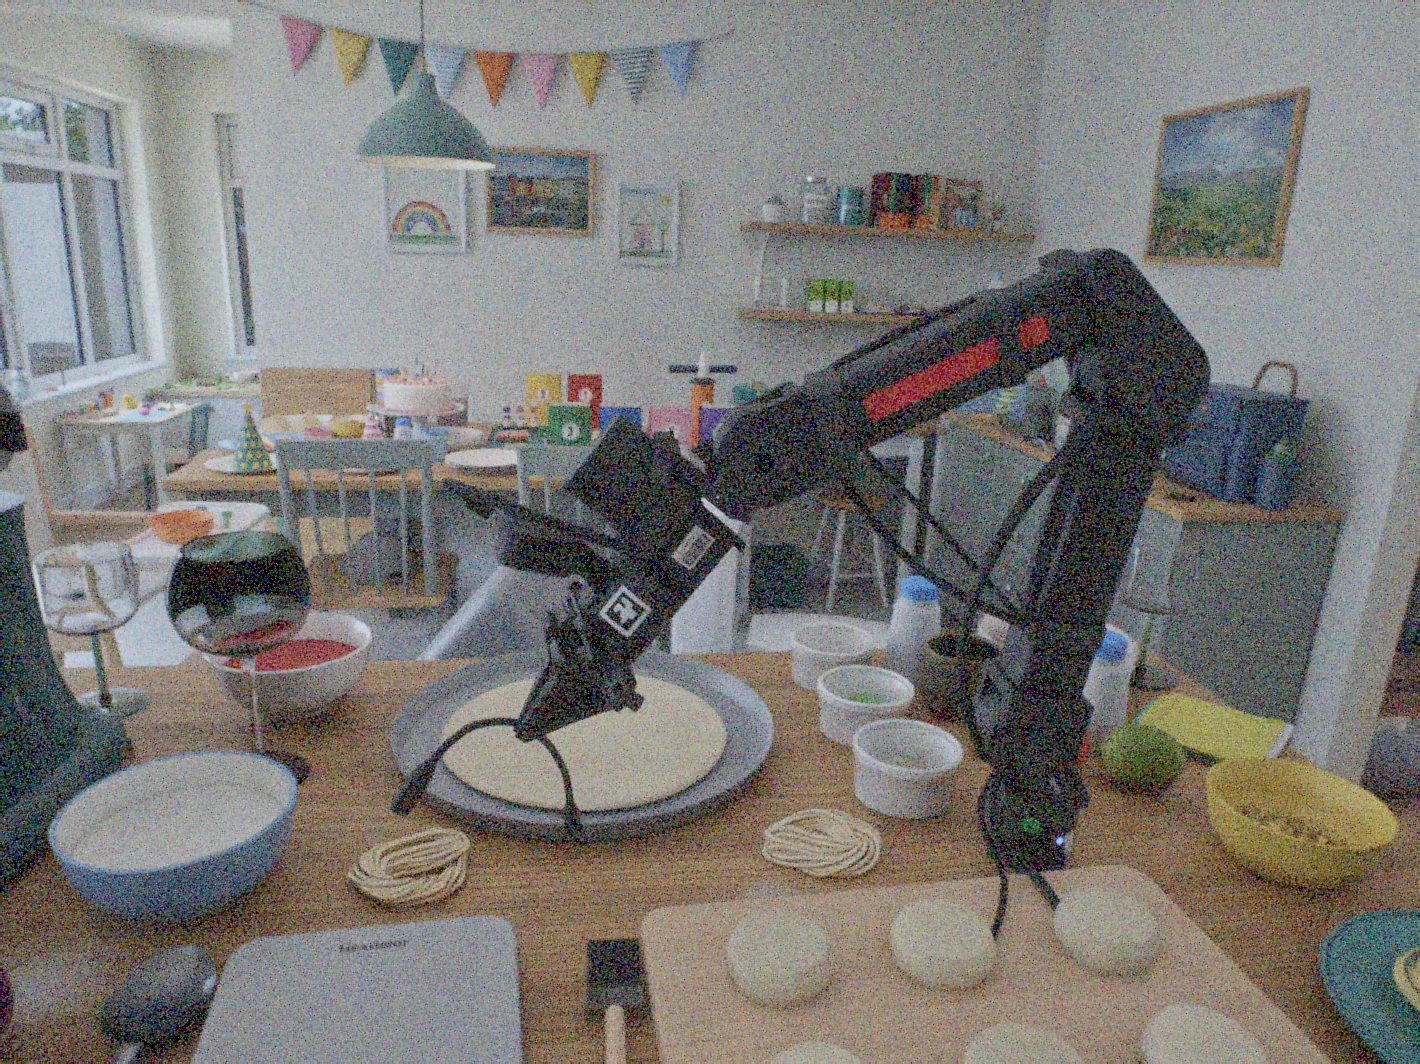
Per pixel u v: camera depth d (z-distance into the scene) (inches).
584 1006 22.11
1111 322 22.59
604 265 144.48
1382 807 27.99
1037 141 148.02
